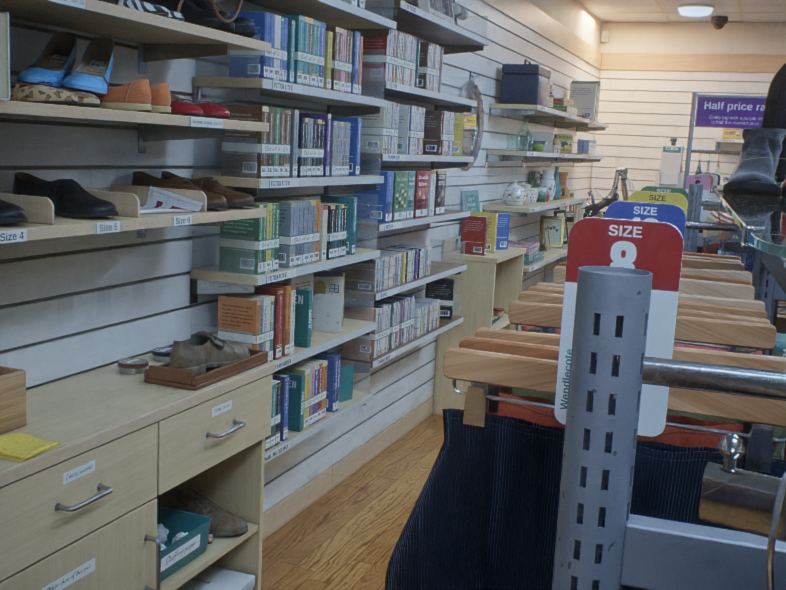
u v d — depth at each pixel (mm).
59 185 1908
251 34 2282
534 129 6387
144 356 2479
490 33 5176
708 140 8219
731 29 8048
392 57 3408
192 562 2299
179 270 2615
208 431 2210
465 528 953
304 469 3521
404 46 3506
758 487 437
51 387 2135
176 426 2084
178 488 2632
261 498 2539
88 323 2278
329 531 3362
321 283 3326
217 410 2240
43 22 2000
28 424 1859
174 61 2490
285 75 2638
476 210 5203
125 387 2167
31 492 1673
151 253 2485
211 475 2584
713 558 708
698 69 8161
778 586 696
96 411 1969
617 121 8485
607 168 8573
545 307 1258
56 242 2144
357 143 3151
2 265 1997
